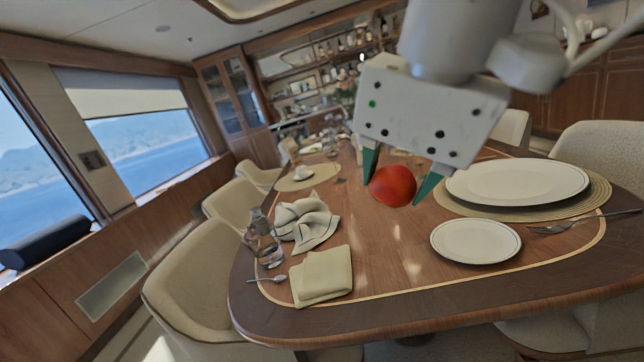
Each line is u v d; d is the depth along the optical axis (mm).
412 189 289
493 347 1005
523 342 612
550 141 2594
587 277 387
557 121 2408
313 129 3801
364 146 277
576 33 200
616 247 419
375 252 591
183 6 2116
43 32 1858
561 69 141
